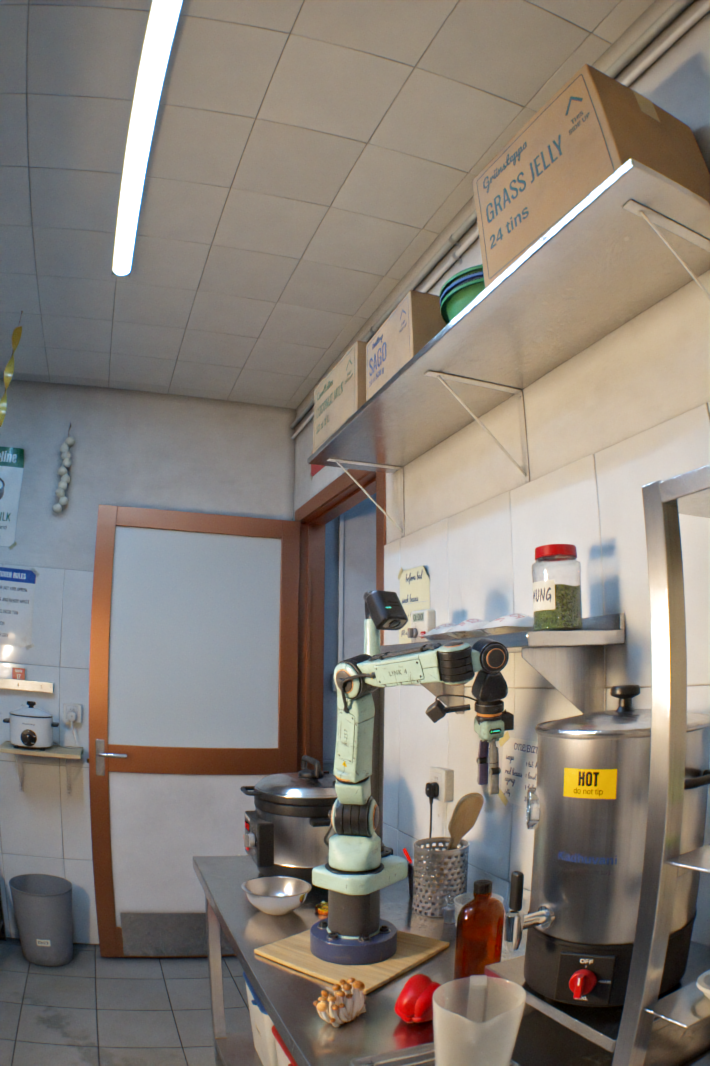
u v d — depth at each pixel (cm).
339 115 143.3
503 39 114.5
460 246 180.1
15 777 258.2
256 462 328.0
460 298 126.3
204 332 258.6
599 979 61.0
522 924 67.1
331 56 123.2
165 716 274.3
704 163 89.2
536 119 95.8
